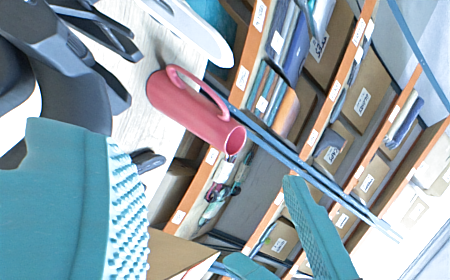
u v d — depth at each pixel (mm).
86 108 261
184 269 458
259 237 1578
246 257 272
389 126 1468
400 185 1665
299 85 1528
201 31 363
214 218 1814
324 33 1433
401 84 1816
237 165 1598
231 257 264
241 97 1251
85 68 263
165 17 362
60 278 59
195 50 465
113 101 293
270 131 1718
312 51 1486
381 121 1866
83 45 289
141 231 89
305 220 108
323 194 1826
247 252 1605
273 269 2153
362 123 1714
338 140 1523
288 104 1339
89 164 81
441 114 1988
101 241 67
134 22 375
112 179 82
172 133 506
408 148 2031
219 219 1914
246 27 1406
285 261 2205
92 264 63
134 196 91
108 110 272
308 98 1562
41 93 254
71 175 76
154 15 363
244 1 1425
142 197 99
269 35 1231
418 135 1993
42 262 60
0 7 232
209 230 1890
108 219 72
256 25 1177
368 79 1616
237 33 1408
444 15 1742
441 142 1659
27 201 68
